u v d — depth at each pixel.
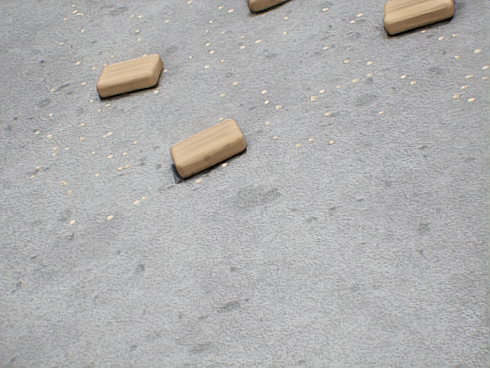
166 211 0.402
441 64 0.409
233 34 0.473
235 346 0.343
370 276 0.345
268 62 0.449
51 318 0.381
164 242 0.390
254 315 0.350
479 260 0.334
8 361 0.373
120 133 0.448
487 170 0.361
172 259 0.382
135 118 0.452
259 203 0.388
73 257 0.401
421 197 0.362
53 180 0.440
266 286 0.357
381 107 0.403
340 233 0.363
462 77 0.400
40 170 0.448
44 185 0.440
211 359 0.342
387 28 0.431
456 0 0.435
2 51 0.532
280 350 0.335
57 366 0.363
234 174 0.404
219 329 0.350
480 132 0.375
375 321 0.331
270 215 0.381
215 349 0.345
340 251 0.357
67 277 0.394
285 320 0.344
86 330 0.371
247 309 0.352
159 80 0.466
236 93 0.441
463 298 0.326
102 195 0.422
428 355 0.315
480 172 0.361
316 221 0.371
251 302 0.354
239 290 0.360
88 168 0.438
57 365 0.363
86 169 0.438
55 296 0.389
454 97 0.392
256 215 0.384
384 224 0.359
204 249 0.380
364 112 0.404
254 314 0.350
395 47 0.427
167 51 0.481
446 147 0.376
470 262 0.335
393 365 0.317
